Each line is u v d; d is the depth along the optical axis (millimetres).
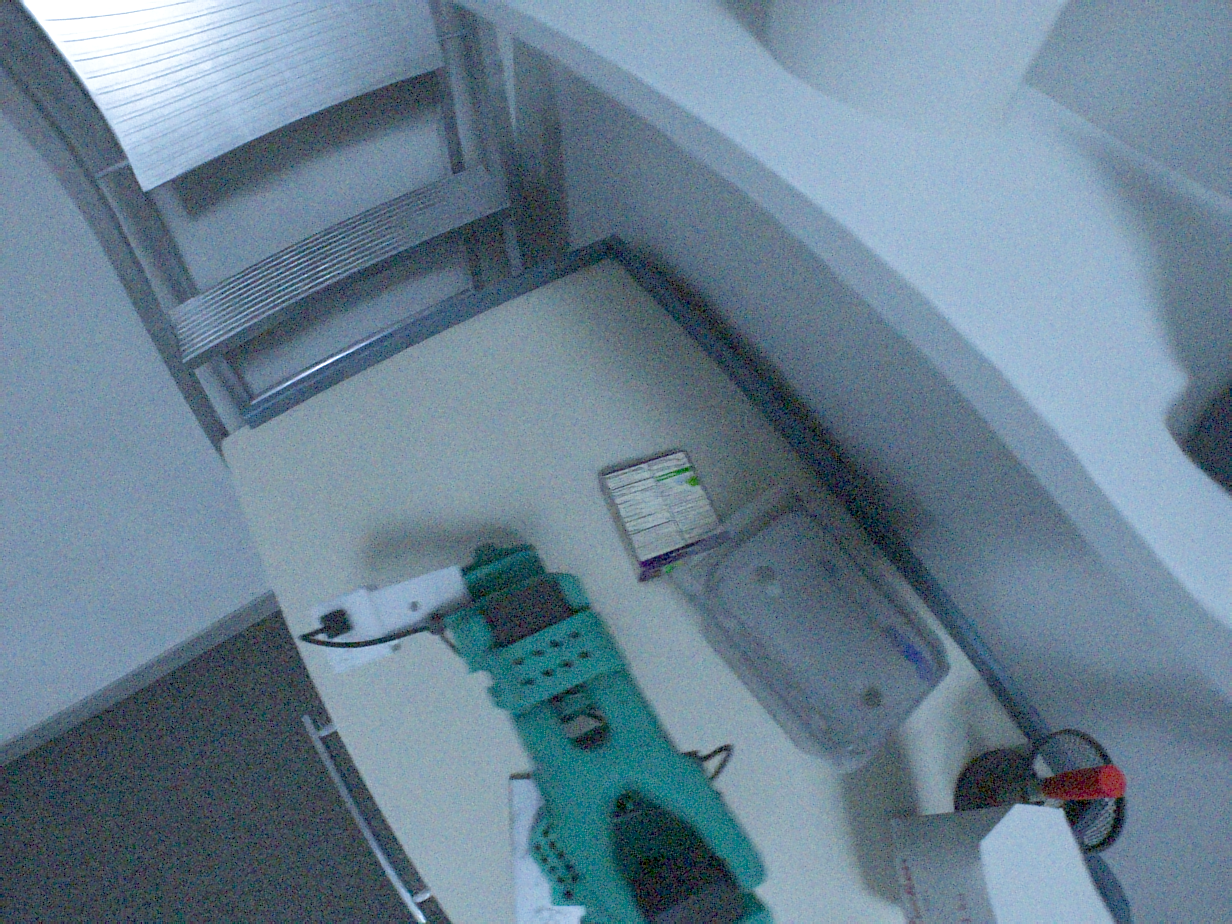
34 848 1053
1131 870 453
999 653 510
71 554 859
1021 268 183
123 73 431
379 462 548
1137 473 144
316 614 306
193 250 671
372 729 437
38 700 1052
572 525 527
